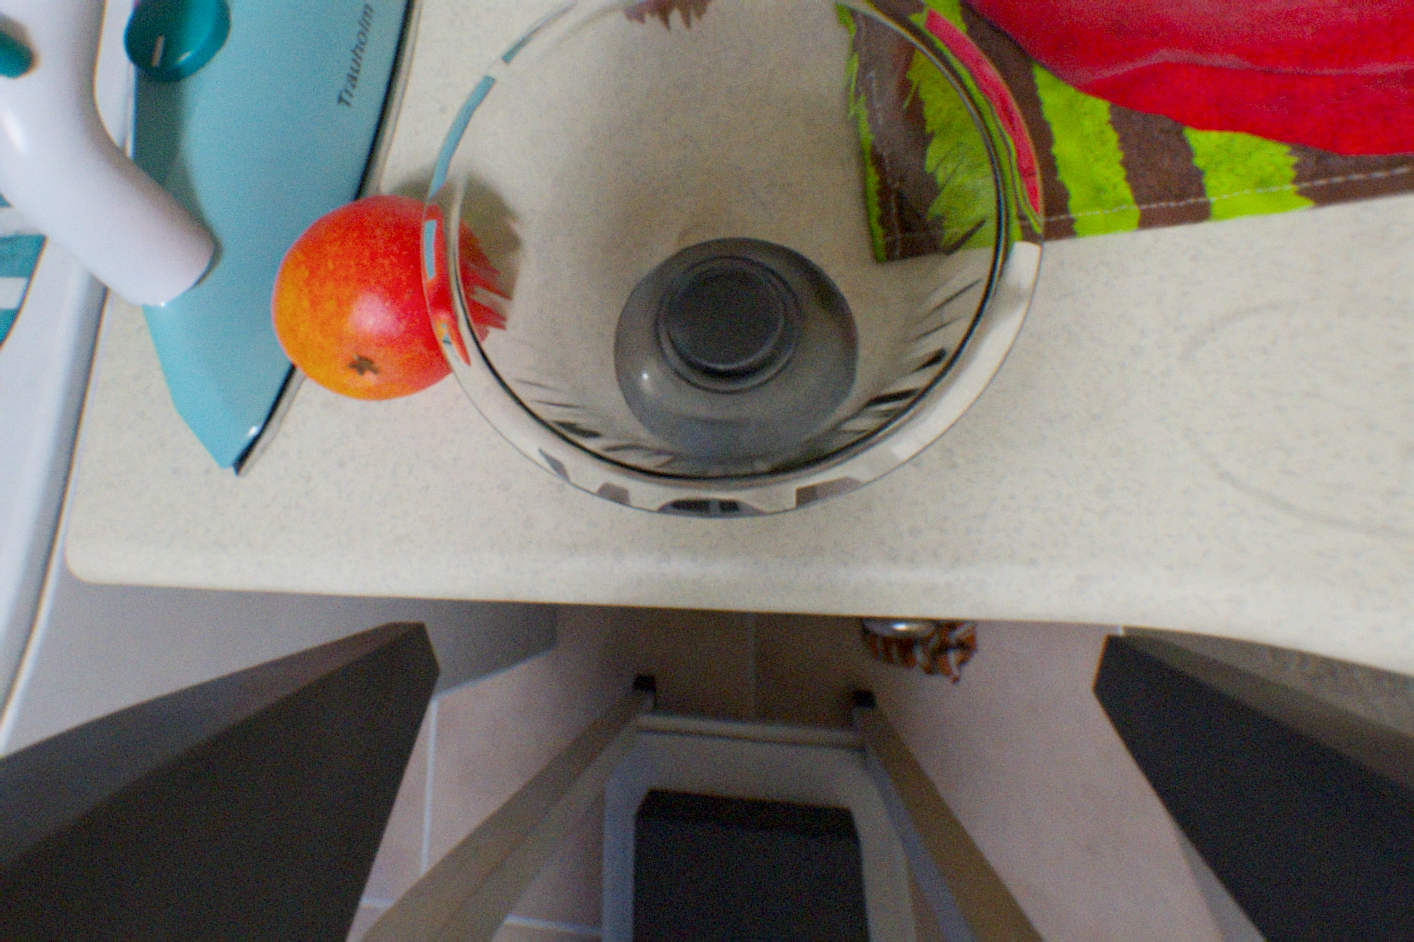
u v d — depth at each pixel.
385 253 0.243
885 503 0.255
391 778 0.100
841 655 1.059
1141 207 0.258
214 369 0.280
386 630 0.108
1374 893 0.072
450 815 1.114
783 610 0.265
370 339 0.243
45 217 0.224
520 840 0.492
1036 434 0.250
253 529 0.304
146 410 0.331
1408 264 0.244
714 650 1.097
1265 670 0.758
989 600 0.245
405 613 0.665
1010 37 0.286
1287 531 0.230
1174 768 0.088
